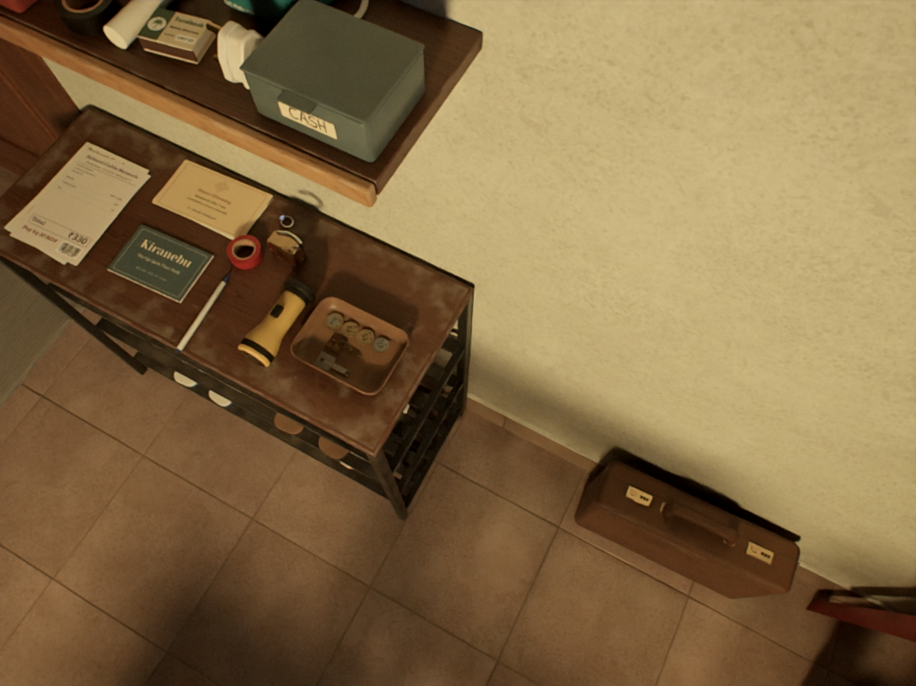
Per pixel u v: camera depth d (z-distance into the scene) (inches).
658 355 36.27
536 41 22.32
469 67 24.87
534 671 53.23
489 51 23.71
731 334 31.21
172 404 61.95
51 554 56.52
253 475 59.36
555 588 55.75
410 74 20.16
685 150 23.15
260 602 55.13
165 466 59.63
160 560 56.40
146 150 43.38
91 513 57.92
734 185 23.40
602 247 30.38
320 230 41.02
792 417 34.88
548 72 23.20
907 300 23.99
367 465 49.87
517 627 54.52
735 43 18.92
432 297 39.22
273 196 42.01
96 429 60.94
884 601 51.44
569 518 58.07
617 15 20.01
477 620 54.71
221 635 54.11
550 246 32.41
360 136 19.64
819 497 41.46
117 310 38.72
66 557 56.44
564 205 29.12
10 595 55.20
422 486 59.08
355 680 52.88
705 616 54.97
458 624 54.58
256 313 38.71
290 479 59.24
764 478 43.08
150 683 52.68
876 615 47.19
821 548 48.54
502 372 50.09
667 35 19.76
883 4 16.20
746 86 19.90
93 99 44.39
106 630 54.19
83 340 64.49
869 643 54.24
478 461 60.02
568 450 57.32
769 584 46.57
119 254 40.08
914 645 54.20
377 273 39.84
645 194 26.02
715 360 33.84
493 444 60.66
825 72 18.35
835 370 29.62
